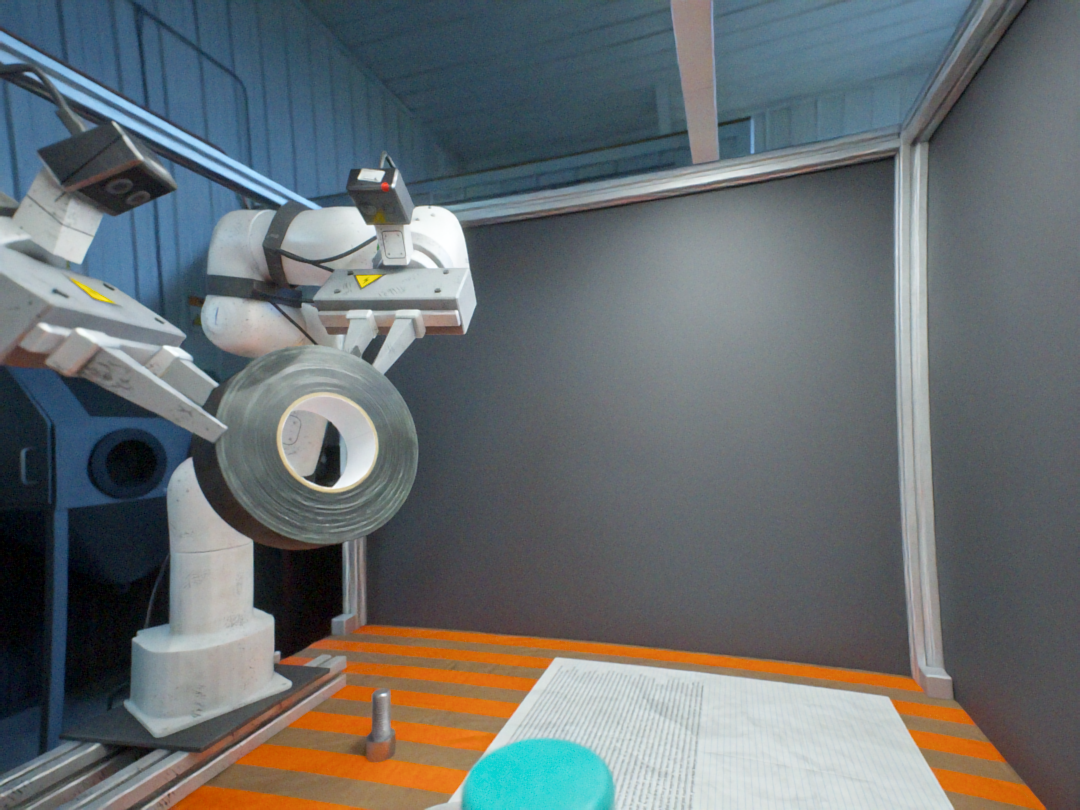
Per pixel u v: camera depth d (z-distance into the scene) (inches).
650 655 34.34
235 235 25.16
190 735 24.01
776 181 33.45
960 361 26.19
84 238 13.95
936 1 185.20
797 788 22.11
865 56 207.26
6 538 102.89
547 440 37.64
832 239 32.58
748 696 29.13
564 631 37.29
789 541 33.22
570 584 37.17
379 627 40.89
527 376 38.06
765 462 33.59
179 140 29.59
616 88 215.91
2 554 102.42
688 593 34.92
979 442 24.49
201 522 25.96
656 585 35.50
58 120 113.23
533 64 200.88
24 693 105.40
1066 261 18.38
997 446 22.92
